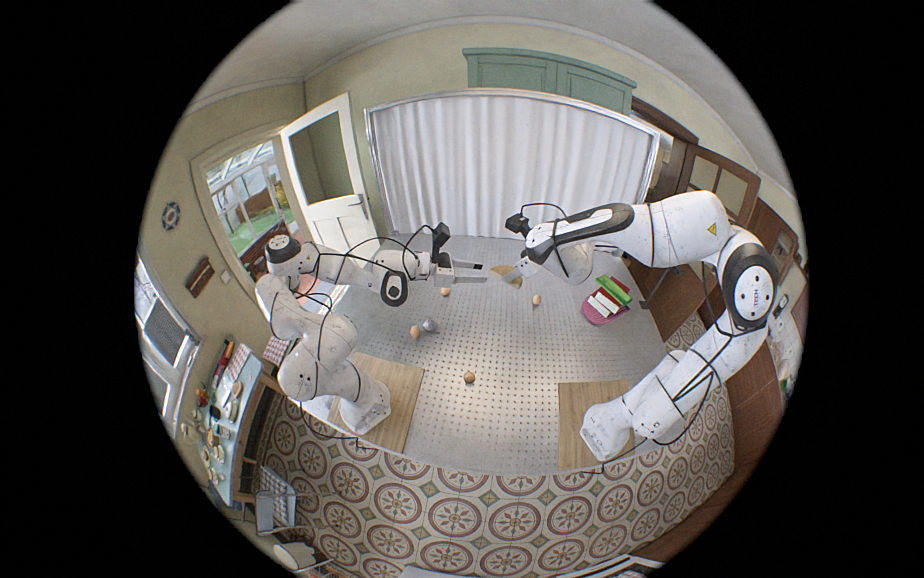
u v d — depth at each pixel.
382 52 0.708
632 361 0.648
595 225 0.272
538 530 0.531
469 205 1.213
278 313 0.308
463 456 0.464
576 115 0.693
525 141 0.869
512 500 0.751
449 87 1.024
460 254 1.203
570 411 0.541
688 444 0.597
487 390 0.631
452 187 1.134
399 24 0.443
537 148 0.889
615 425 0.366
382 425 0.515
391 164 1.051
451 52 0.770
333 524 0.397
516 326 0.824
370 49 0.653
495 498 0.773
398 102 0.719
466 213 1.263
